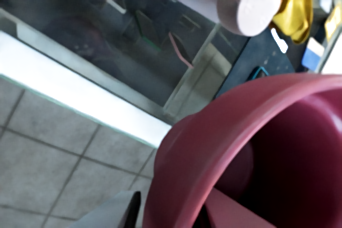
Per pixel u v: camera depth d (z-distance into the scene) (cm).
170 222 7.0
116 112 30.9
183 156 8.2
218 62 168.6
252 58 40.2
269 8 24.1
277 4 24.4
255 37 38.8
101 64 72.3
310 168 15.8
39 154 120.8
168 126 36.7
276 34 81.7
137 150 157.1
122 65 76.3
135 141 153.6
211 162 6.8
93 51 69.4
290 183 17.4
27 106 109.1
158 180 9.1
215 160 6.8
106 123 30.6
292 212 16.5
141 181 169.3
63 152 128.4
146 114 33.6
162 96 89.6
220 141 7.1
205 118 9.0
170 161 8.9
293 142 16.4
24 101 107.5
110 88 76.5
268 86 8.3
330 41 58.2
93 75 71.8
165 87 88.9
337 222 13.6
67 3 60.3
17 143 112.1
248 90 8.9
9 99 103.2
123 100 30.8
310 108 12.3
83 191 144.9
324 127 13.3
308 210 15.5
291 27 39.9
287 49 92.5
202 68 162.4
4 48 21.1
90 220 6.6
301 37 43.4
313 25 67.8
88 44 67.8
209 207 7.4
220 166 6.7
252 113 7.1
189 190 6.8
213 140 7.4
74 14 62.5
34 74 23.7
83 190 144.7
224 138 7.0
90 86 27.7
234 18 23.2
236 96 8.9
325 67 59.3
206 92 172.7
